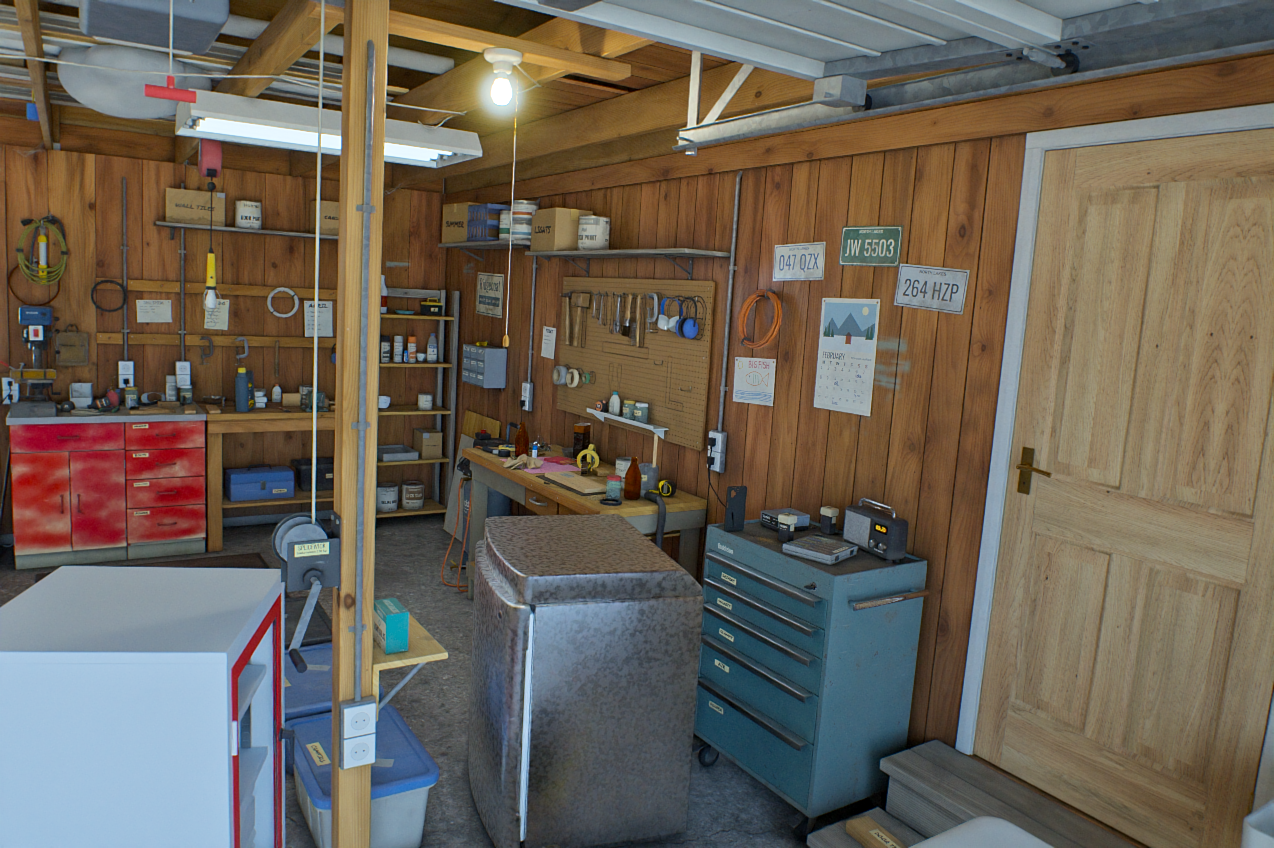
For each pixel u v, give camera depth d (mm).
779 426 3749
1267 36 1222
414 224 6783
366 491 2301
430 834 2935
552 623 2711
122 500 5404
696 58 2355
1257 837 1704
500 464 4722
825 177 3489
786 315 3698
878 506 3298
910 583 3048
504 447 5101
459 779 3282
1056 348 2690
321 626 3958
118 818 1937
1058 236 2672
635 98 3852
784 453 3726
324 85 4088
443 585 5418
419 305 6899
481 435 5623
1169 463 2420
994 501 2864
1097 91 2534
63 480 5214
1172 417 2412
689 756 2935
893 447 3232
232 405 6024
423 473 7118
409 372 6934
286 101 5687
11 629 1963
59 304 5597
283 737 2508
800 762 2984
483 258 6335
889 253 3224
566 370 5216
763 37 1664
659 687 2861
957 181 2971
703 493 4207
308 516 2298
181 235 5909
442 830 2962
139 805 1941
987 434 2897
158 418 5427
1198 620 2355
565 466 4766
